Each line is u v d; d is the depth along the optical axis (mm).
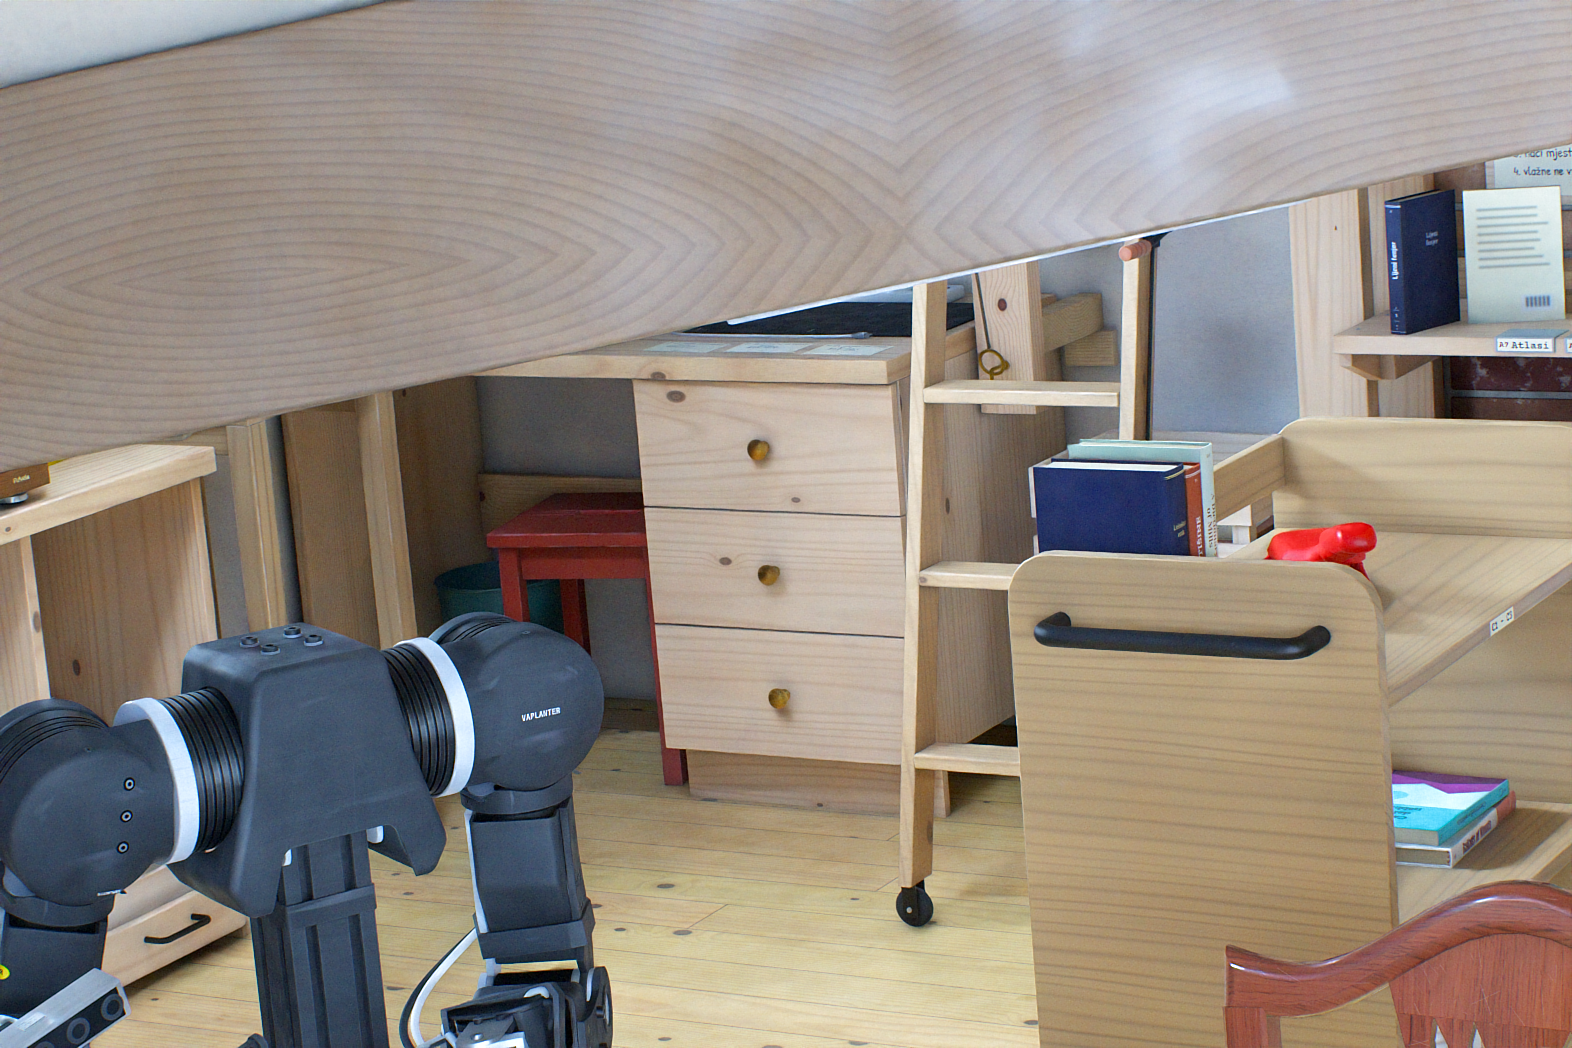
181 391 1661
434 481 7108
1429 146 1581
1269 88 1583
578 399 7115
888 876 6023
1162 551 3928
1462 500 4464
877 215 1612
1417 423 4470
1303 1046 3949
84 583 5988
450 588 6951
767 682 6335
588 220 1626
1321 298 5989
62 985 2413
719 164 1615
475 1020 2446
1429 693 4538
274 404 1658
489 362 1644
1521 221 5803
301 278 1645
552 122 1618
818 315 6524
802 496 6221
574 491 7123
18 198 1651
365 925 2497
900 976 5560
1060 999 4080
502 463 7232
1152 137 1593
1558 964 2669
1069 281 6563
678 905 5967
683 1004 5519
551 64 1613
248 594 6046
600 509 6724
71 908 2394
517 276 1634
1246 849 3931
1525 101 1573
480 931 2600
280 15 1634
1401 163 1584
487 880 2562
